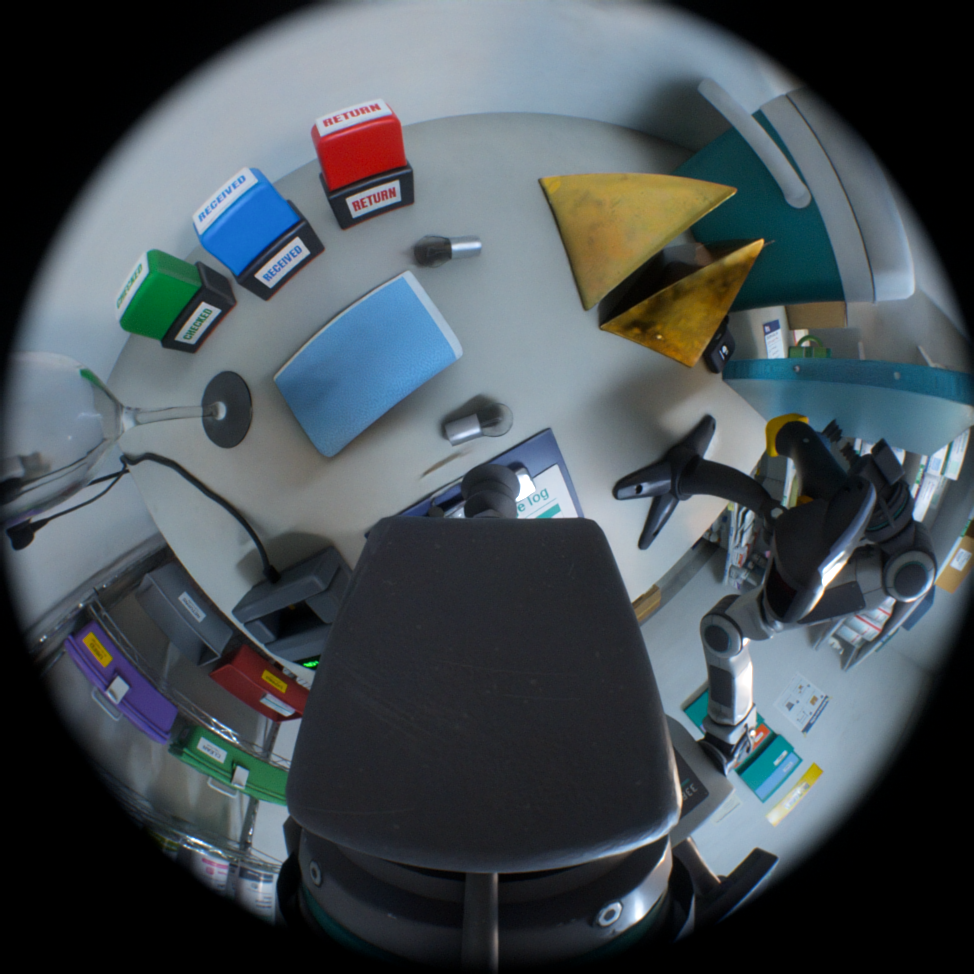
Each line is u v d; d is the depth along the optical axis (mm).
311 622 135
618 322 156
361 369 120
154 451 94
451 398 157
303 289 112
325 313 121
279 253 80
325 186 68
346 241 109
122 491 137
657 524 221
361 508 159
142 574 314
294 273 103
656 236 94
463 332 147
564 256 146
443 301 139
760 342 234
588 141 109
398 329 119
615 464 201
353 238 110
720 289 101
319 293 116
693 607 1456
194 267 53
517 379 164
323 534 156
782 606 83
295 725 574
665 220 84
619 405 188
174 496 109
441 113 76
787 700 433
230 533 134
